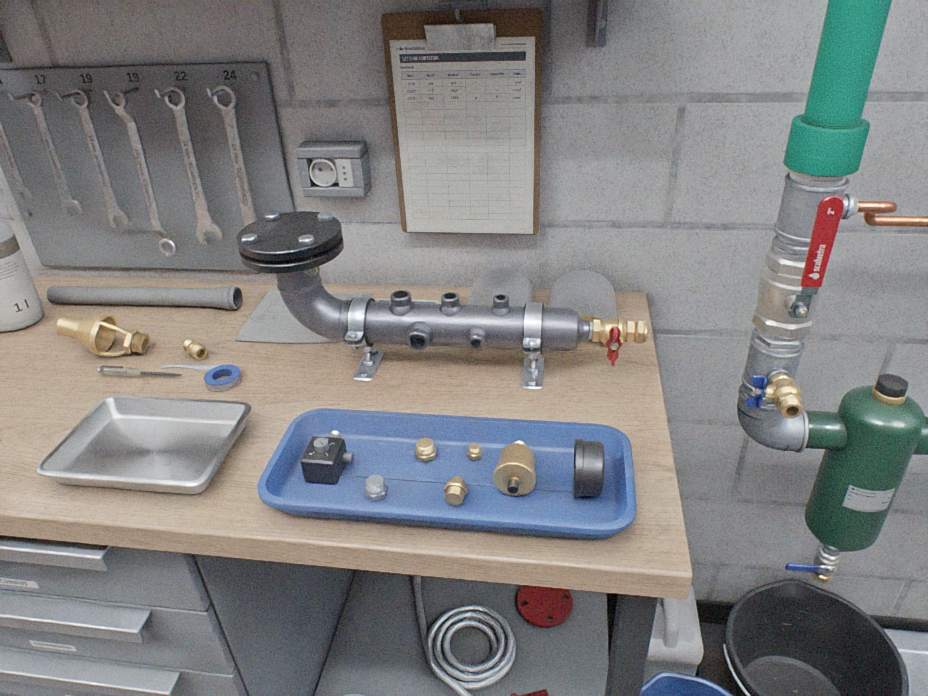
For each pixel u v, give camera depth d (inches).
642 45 37.92
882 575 57.21
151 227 48.56
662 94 39.16
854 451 40.27
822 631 57.36
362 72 40.97
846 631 55.83
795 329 36.61
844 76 29.92
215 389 38.67
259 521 30.07
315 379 39.13
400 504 30.40
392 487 31.32
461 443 33.62
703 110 39.30
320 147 42.29
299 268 34.36
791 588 57.44
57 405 38.14
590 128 40.80
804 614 57.71
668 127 40.10
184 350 42.46
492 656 52.77
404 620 57.03
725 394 49.67
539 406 36.07
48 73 43.40
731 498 55.00
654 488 30.66
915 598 58.11
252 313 45.76
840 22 29.10
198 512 30.70
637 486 30.81
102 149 45.77
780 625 58.60
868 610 59.75
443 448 33.43
